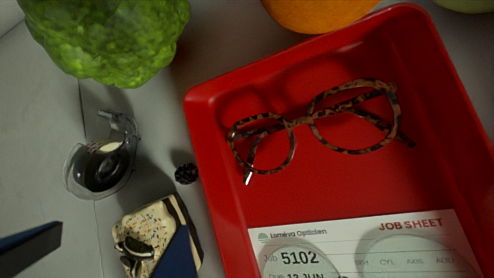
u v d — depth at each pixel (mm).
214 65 221
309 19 115
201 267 220
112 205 277
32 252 75
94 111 298
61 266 318
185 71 236
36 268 346
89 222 295
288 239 177
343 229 161
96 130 295
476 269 131
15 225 378
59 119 332
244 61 207
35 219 352
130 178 265
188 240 72
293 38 189
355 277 157
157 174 248
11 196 387
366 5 107
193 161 228
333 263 163
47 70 351
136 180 261
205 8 228
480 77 139
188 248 67
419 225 143
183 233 78
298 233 174
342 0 101
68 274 311
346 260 160
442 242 138
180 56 239
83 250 298
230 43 214
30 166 363
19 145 381
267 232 185
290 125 160
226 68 215
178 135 237
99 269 283
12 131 393
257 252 188
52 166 336
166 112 245
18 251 70
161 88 249
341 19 113
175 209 213
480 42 139
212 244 215
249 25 206
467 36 142
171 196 218
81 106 312
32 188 358
